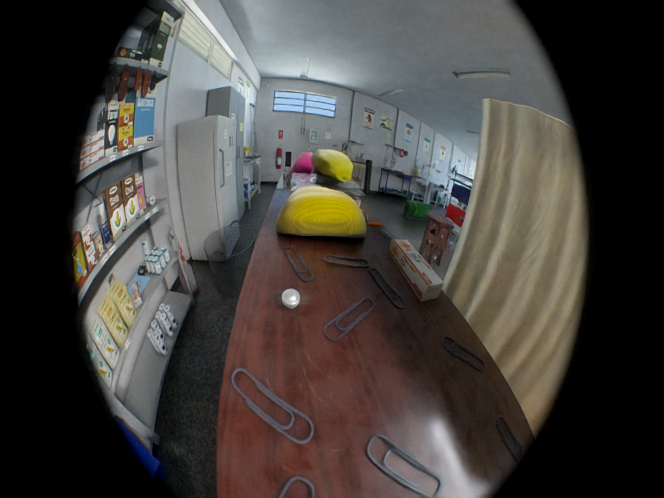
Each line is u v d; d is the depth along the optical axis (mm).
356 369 210
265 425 126
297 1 1124
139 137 340
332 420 147
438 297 353
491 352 284
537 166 139
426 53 1626
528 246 201
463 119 3185
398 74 2742
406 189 6470
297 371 197
